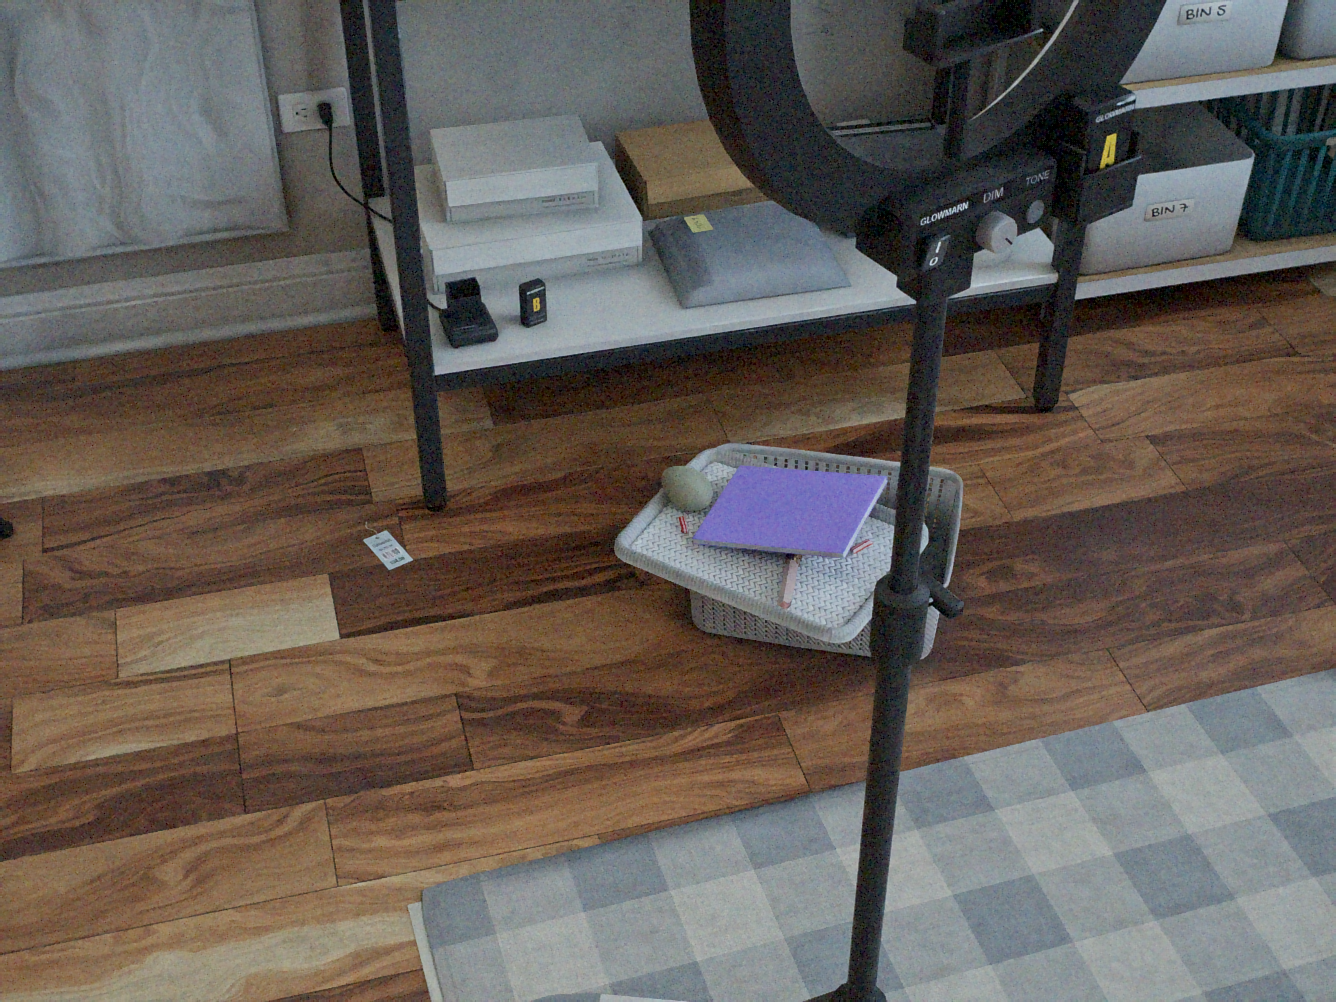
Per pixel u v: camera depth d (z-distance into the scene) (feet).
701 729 8.112
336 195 10.291
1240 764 7.925
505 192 9.198
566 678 8.366
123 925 7.278
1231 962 7.111
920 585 4.087
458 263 9.162
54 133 9.572
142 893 7.403
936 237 3.308
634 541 8.377
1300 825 7.654
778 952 7.154
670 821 7.694
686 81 10.416
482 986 7.034
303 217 10.322
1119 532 9.171
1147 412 9.970
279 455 9.690
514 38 9.988
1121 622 8.651
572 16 9.996
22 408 10.029
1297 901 7.342
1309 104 11.651
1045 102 3.444
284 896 7.389
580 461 9.641
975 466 9.598
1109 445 9.738
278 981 7.066
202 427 9.887
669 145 9.960
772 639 8.520
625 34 10.142
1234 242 10.735
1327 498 9.380
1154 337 10.545
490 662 8.450
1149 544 9.098
